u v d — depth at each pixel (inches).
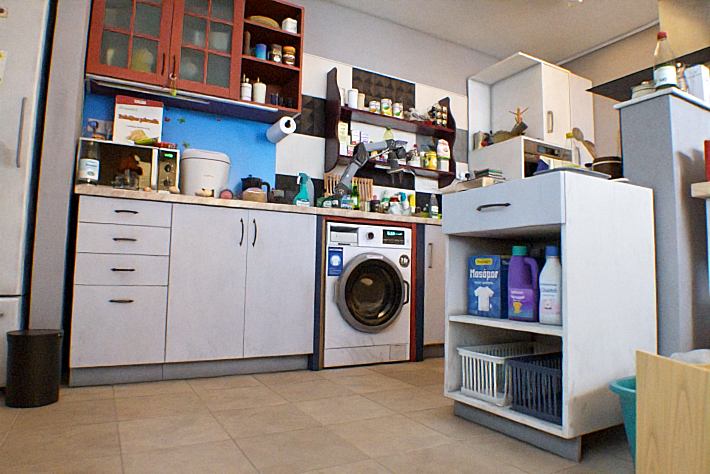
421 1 135.08
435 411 72.76
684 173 63.79
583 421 53.18
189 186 99.20
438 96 153.66
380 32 144.26
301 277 101.19
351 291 125.82
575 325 53.41
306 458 53.14
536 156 137.47
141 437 57.91
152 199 86.68
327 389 85.60
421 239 117.90
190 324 89.23
